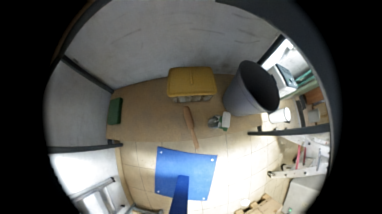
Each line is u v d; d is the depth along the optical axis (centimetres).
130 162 57.6
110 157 43.8
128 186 47.2
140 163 58.7
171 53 41.6
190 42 35.5
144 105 53.2
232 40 33.0
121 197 30.3
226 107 51.5
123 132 46.5
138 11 11.8
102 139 40.7
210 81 43.2
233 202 46.0
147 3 9.9
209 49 41.2
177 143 67.0
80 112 21.2
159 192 49.4
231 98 40.4
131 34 21.2
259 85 39.8
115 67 36.3
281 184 43.3
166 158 61.4
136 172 55.0
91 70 25.0
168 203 46.1
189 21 22.8
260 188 48.7
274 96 29.5
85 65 17.9
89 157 21.2
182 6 15.0
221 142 68.1
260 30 20.8
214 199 49.3
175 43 34.9
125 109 51.7
